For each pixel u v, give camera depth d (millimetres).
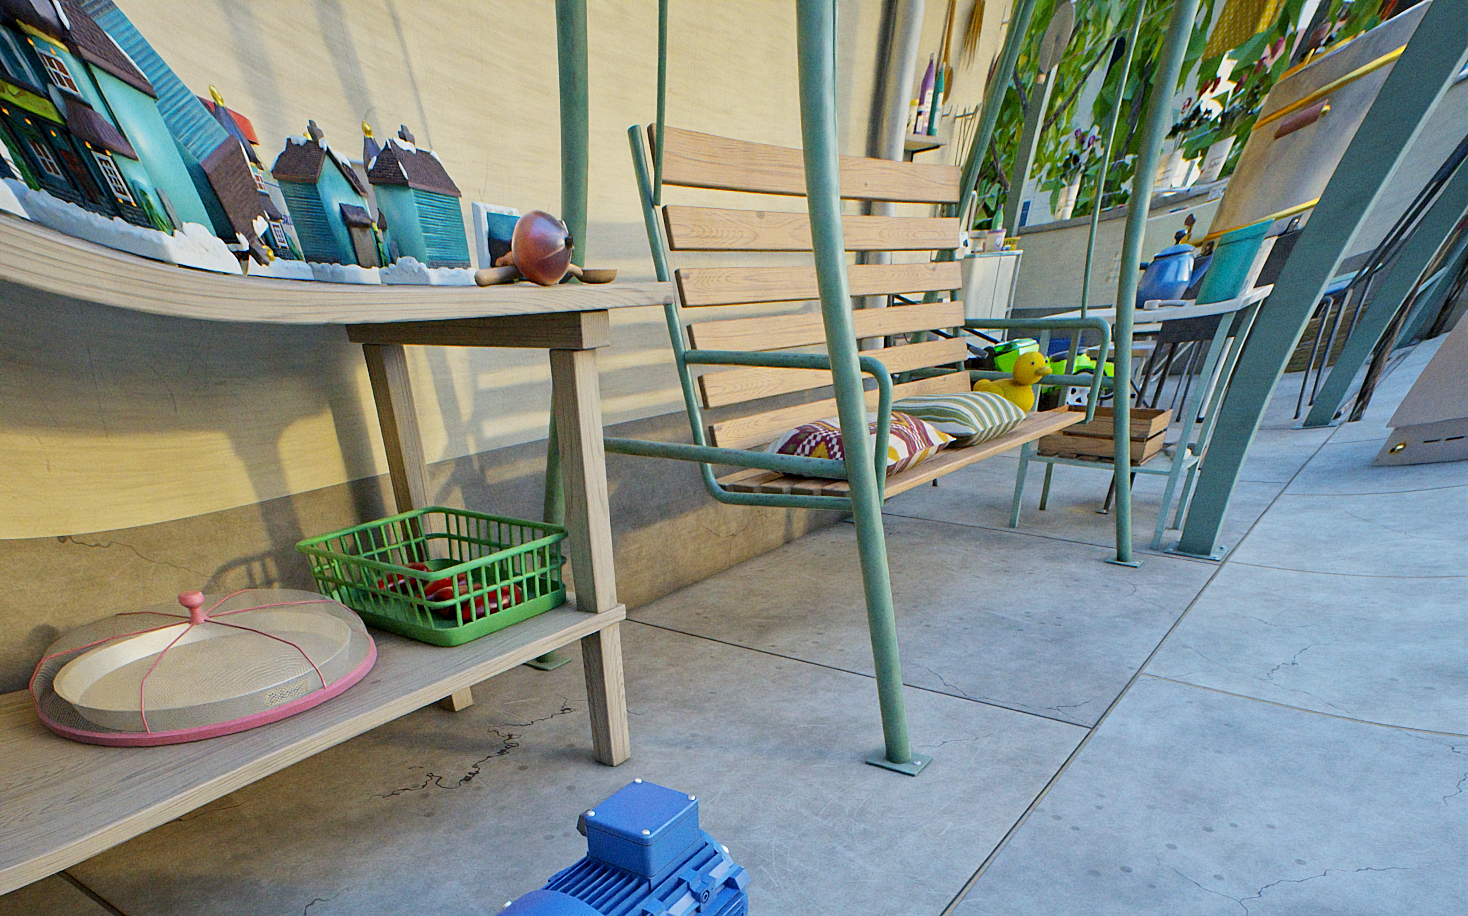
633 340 1984
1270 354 2372
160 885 1315
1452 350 3348
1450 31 2156
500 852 1371
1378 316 4229
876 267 2005
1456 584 2326
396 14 1436
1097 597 2344
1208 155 6381
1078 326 2256
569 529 1365
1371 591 2344
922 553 2707
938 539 2841
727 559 2592
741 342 1661
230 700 1089
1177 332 2803
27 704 1171
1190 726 1689
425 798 1514
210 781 983
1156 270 2548
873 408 2069
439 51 1486
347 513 1572
